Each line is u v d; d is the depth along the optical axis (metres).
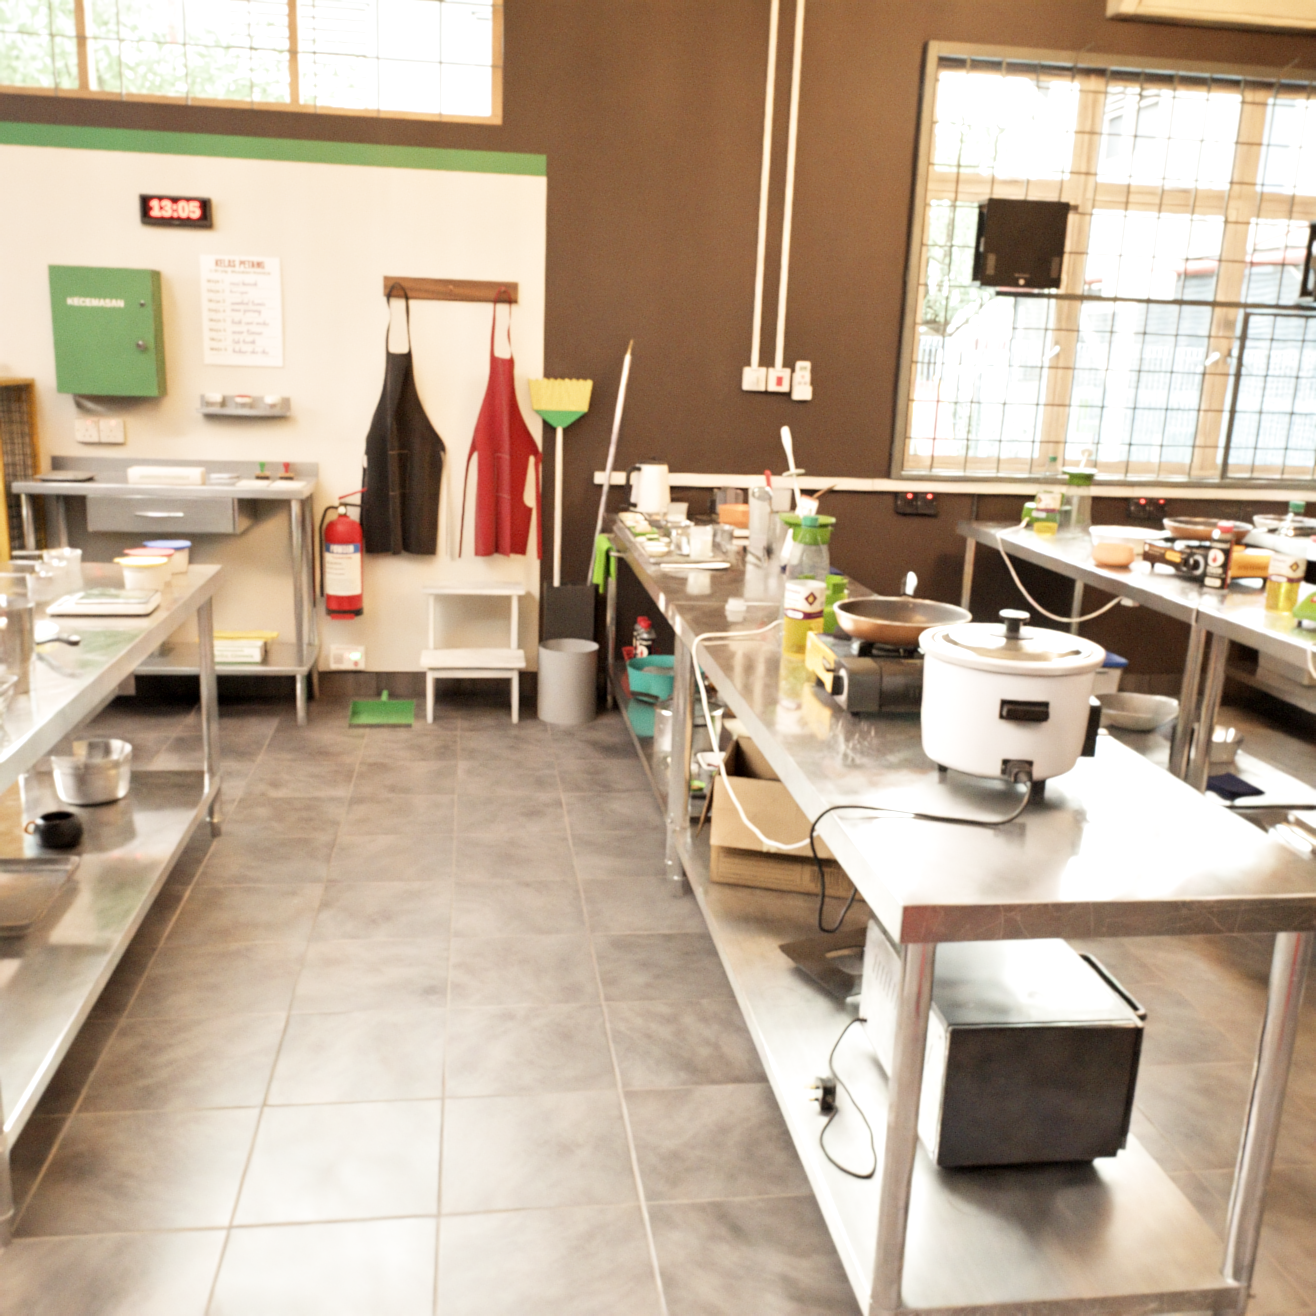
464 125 4.732
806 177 4.949
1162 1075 2.620
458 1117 2.384
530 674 5.278
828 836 1.802
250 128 4.635
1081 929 1.537
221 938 3.056
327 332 4.843
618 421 4.979
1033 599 5.514
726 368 5.086
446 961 2.986
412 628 5.167
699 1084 2.523
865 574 5.380
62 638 2.457
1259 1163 1.697
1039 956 2.122
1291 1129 2.450
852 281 5.071
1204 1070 2.645
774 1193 2.203
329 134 4.676
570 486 5.116
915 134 4.966
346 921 3.171
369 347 4.877
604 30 4.719
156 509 4.486
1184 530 3.964
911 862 1.622
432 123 4.715
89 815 3.267
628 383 5.047
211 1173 2.197
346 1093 2.446
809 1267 2.026
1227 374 5.346
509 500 4.950
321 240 4.760
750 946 2.685
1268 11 4.899
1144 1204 1.902
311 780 4.176
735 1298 1.953
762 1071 2.577
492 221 4.827
